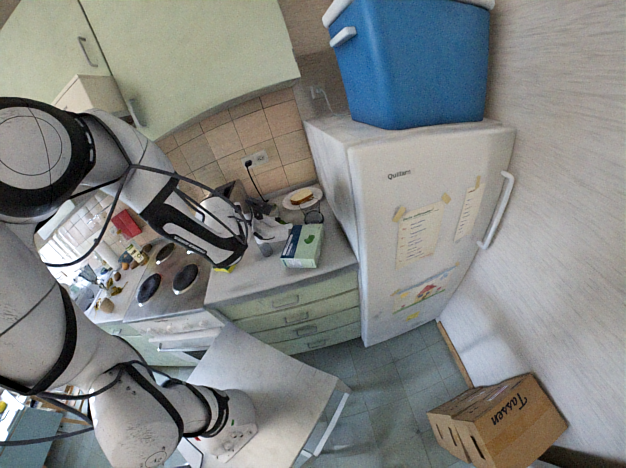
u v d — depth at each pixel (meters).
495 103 0.322
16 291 0.053
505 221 0.442
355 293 0.722
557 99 0.155
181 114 0.432
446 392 0.724
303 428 0.317
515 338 0.414
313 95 0.713
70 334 0.091
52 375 0.061
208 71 0.375
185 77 0.367
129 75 0.301
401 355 1.004
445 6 0.161
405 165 0.334
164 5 0.210
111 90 0.288
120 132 0.157
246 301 0.609
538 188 0.287
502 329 0.489
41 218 0.084
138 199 0.218
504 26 0.168
